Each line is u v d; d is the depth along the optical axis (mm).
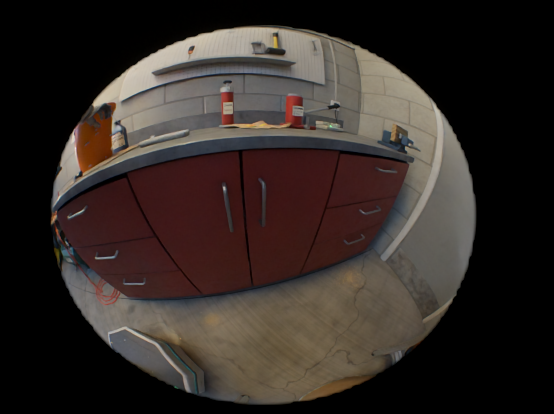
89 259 351
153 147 290
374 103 684
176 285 616
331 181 462
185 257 503
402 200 785
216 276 637
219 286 710
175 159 295
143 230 378
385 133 519
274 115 779
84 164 252
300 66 542
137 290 579
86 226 277
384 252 996
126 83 270
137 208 330
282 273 788
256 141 308
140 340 309
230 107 588
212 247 506
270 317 721
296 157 376
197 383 216
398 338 394
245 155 338
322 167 417
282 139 319
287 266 747
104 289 641
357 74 588
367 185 527
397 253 862
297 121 558
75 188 182
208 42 264
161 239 420
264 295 844
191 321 657
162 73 368
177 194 348
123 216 325
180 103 587
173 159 279
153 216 363
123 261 426
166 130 654
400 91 378
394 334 445
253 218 472
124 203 305
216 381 315
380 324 563
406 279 744
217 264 578
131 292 583
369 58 298
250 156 343
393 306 646
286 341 588
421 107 306
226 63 460
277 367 441
